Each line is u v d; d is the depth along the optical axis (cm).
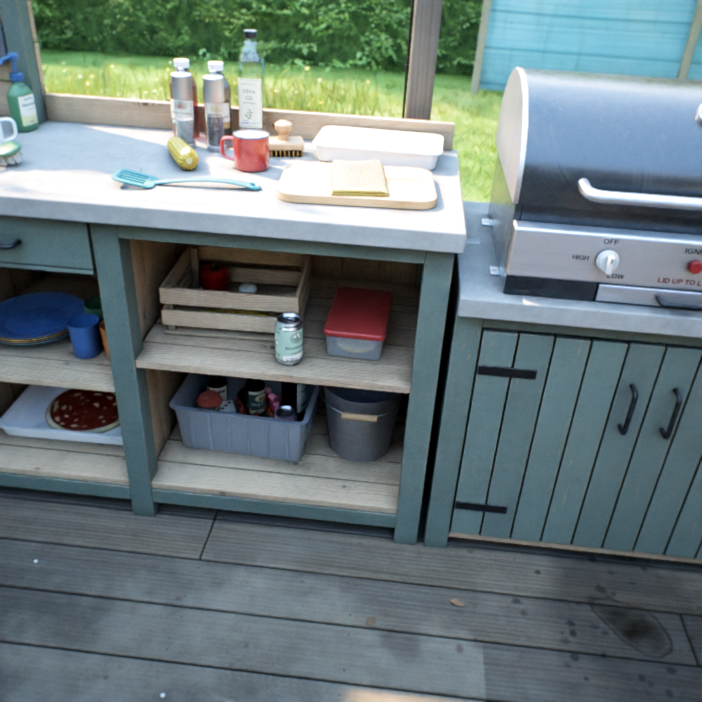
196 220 140.5
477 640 162.5
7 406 207.7
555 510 174.4
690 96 138.9
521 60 857.1
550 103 137.3
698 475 164.5
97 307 189.6
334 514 183.1
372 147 185.6
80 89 718.3
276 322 162.3
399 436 206.4
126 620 161.9
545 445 164.6
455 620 166.4
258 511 185.2
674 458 162.8
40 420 204.1
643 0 807.6
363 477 190.2
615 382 154.1
